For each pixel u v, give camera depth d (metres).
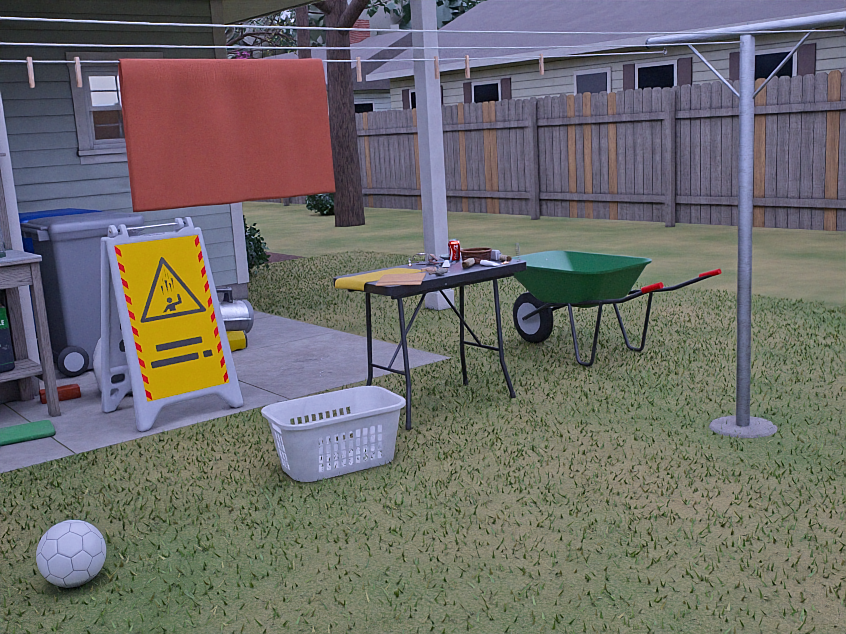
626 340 5.767
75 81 7.259
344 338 6.562
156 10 7.596
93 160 7.423
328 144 3.172
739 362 4.175
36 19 1.774
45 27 7.082
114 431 4.742
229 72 2.918
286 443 3.867
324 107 3.145
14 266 4.849
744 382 4.181
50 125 7.195
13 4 6.926
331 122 14.044
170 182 2.838
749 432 4.144
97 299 5.969
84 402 5.315
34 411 5.193
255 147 3.017
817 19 3.640
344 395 4.256
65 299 5.850
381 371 5.605
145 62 2.756
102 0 7.327
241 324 6.346
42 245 5.961
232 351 6.368
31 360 5.336
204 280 4.975
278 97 3.030
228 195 2.951
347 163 14.118
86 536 3.043
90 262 5.900
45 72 7.126
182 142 2.858
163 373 4.782
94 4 7.290
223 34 7.972
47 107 7.166
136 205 2.789
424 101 7.086
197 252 4.969
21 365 5.228
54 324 6.091
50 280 5.964
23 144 7.089
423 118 7.130
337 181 14.217
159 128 2.797
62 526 3.051
